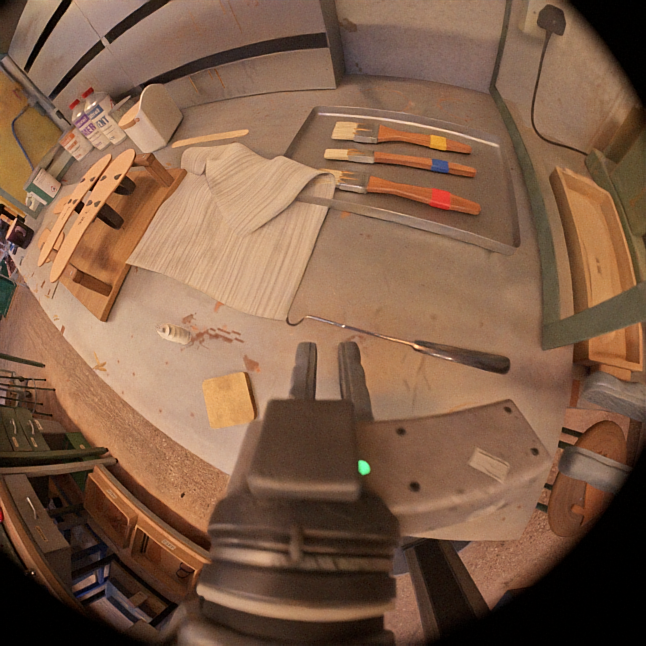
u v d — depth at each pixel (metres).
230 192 0.315
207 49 0.344
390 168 0.271
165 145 0.446
